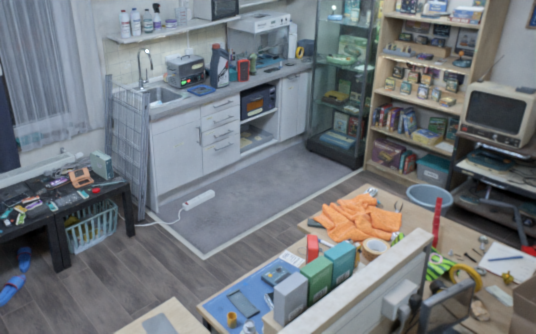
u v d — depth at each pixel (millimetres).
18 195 3202
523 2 3191
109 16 3586
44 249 3376
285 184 4017
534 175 3215
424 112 3886
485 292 1882
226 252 3251
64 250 3118
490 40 3242
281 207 3711
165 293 2931
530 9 3174
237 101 3894
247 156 4288
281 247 3277
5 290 2994
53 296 2957
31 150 3522
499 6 3154
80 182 3303
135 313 2799
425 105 3561
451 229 2231
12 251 3375
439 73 3698
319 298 1521
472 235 2189
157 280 3036
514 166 3285
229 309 1784
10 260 3288
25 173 3385
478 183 3492
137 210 3757
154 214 3696
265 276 1900
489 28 3172
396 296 1583
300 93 4386
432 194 3438
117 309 2834
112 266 3177
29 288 3032
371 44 4059
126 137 3546
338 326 1434
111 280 3057
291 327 1354
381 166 4055
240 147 4241
